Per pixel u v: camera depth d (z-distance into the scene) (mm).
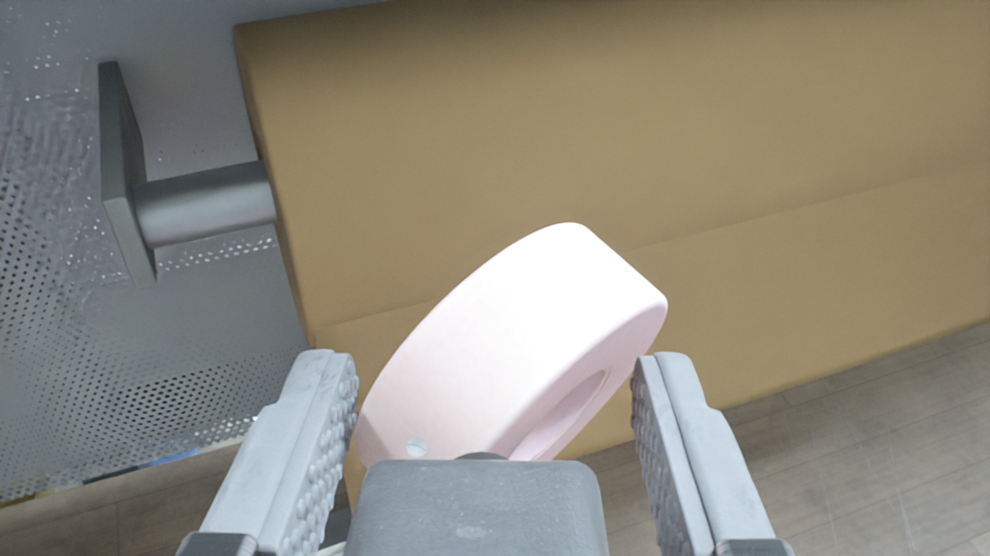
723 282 344
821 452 542
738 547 110
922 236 378
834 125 304
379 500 83
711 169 293
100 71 326
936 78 314
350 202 252
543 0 286
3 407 427
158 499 509
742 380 403
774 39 293
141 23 328
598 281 151
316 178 247
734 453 131
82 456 471
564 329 142
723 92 286
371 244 259
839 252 361
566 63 272
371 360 296
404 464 88
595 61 275
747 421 560
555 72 270
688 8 291
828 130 304
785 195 317
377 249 260
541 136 268
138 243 278
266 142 245
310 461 131
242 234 412
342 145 249
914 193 353
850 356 428
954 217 378
